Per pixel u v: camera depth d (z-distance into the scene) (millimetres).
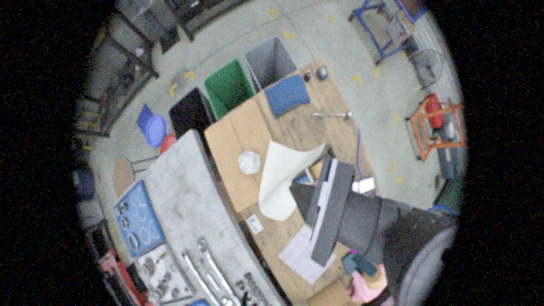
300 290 547
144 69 1156
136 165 1355
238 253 455
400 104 1398
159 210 458
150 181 462
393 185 1362
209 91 874
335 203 118
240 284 441
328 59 1407
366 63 1412
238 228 489
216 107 887
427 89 1391
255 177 412
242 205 409
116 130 1368
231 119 418
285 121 573
